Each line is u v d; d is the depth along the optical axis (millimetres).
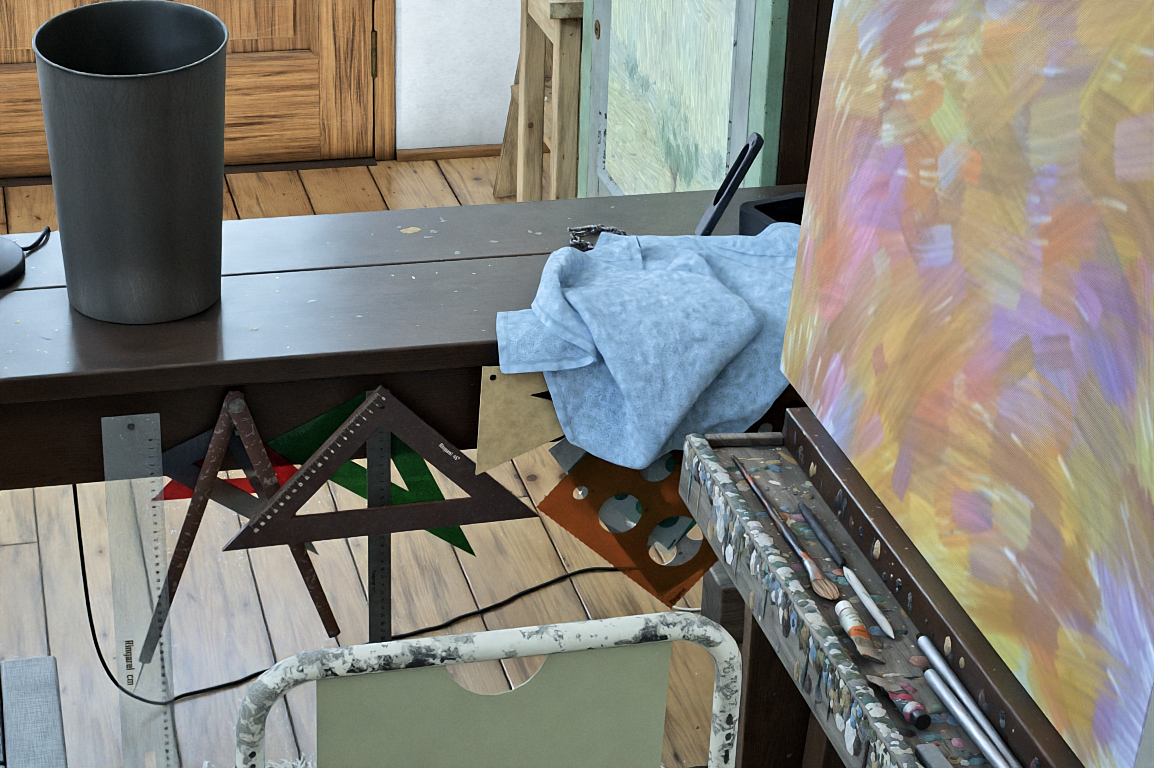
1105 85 1822
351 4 4932
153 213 2467
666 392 2537
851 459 2337
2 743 2806
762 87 3020
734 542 2280
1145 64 1762
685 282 2602
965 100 2067
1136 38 1774
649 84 3556
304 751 3084
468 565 3533
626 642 1713
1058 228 1902
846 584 2193
